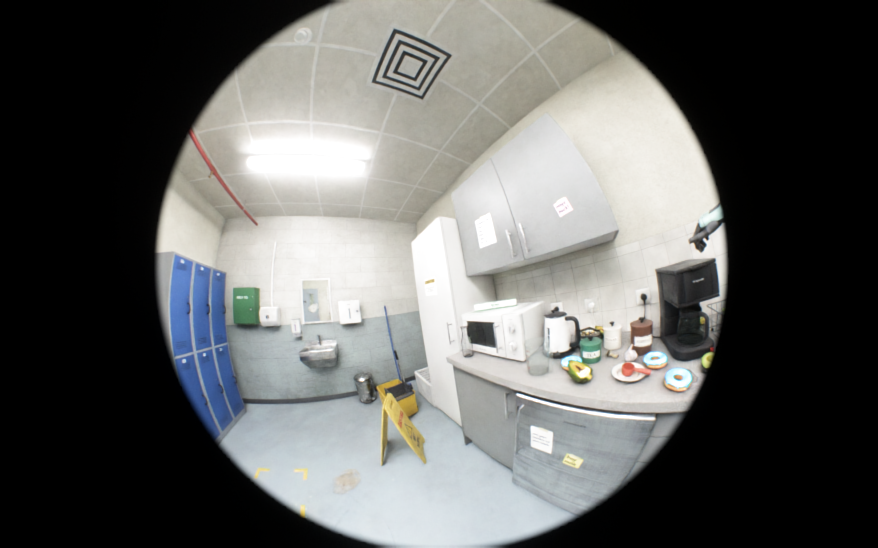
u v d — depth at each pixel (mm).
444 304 1164
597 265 659
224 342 642
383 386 1514
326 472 371
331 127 787
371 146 1104
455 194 1286
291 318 1438
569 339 583
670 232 273
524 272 1113
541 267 993
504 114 909
